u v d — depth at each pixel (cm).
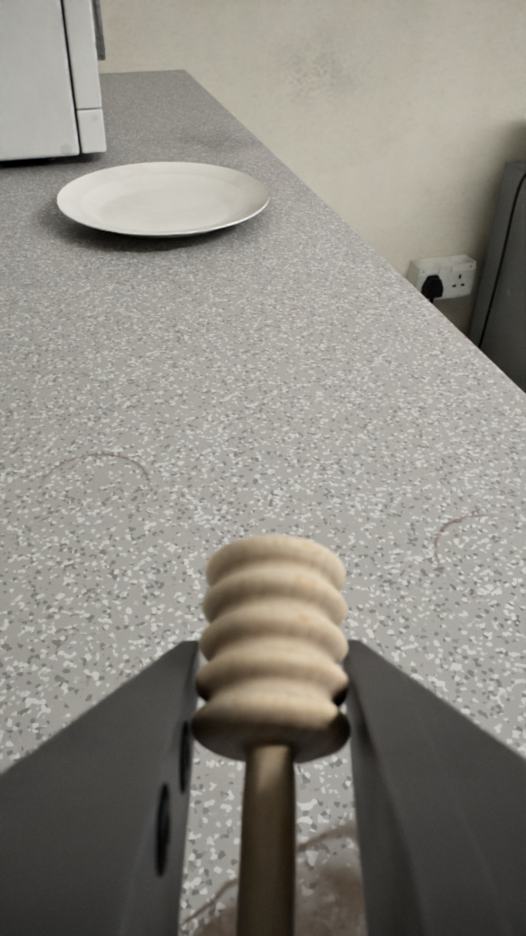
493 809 6.5
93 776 7.1
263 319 57.6
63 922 5.2
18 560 37.2
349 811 27.5
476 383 50.9
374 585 36.3
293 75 137.9
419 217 163.9
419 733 7.9
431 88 147.0
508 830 6.2
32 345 53.9
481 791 6.8
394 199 159.4
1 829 6.2
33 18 76.4
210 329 56.2
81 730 8.0
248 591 9.7
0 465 43.0
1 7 75.0
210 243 69.2
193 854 26.1
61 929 5.2
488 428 46.8
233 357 53.0
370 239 163.6
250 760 9.0
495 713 30.8
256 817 8.5
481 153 158.8
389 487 42.1
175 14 126.1
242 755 9.6
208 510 40.3
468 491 41.9
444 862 5.8
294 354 53.5
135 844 6.0
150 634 33.7
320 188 153.0
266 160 89.7
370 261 66.6
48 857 5.8
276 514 40.2
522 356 164.6
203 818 27.2
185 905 24.8
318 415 47.6
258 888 8.0
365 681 9.3
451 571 37.1
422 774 7.1
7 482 41.9
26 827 6.2
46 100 81.4
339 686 9.4
